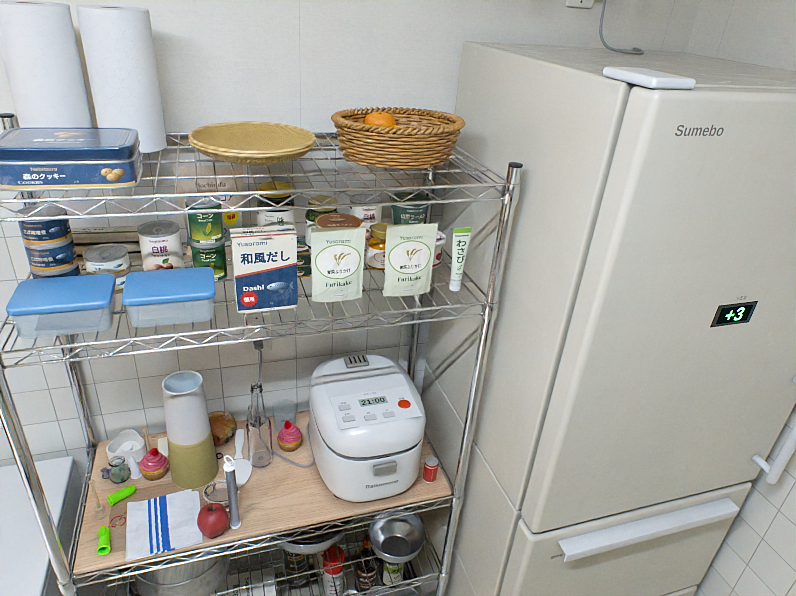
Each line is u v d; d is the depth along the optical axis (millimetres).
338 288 1060
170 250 1044
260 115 1205
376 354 1501
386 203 947
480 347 1168
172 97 1137
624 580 1346
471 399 1235
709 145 783
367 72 1230
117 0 1032
